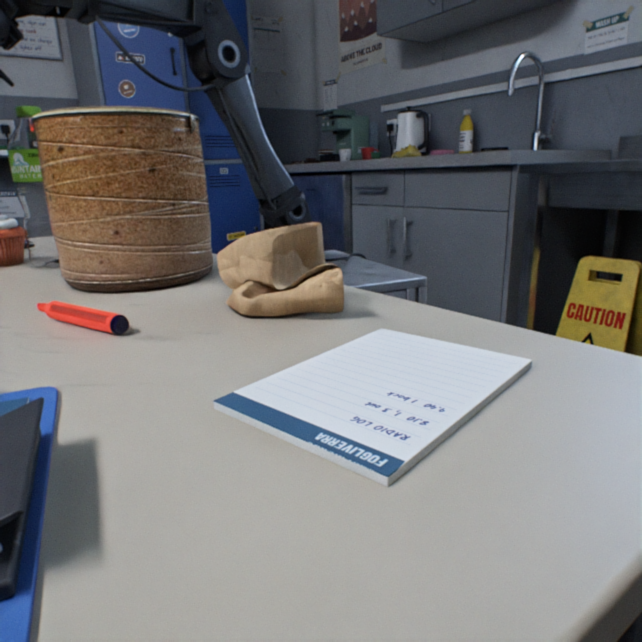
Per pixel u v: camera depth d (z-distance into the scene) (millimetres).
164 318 416
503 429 222
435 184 1835
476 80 2262
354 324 382
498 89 2164
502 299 1691
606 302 1522
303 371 281
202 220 547
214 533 163
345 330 368
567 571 143
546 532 158
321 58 3139
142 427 235
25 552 153
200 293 501
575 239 1833
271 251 430
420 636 125
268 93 3058
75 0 630
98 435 229
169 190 501
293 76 3126
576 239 1837
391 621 129
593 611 131
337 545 156
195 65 780
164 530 165
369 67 2806
